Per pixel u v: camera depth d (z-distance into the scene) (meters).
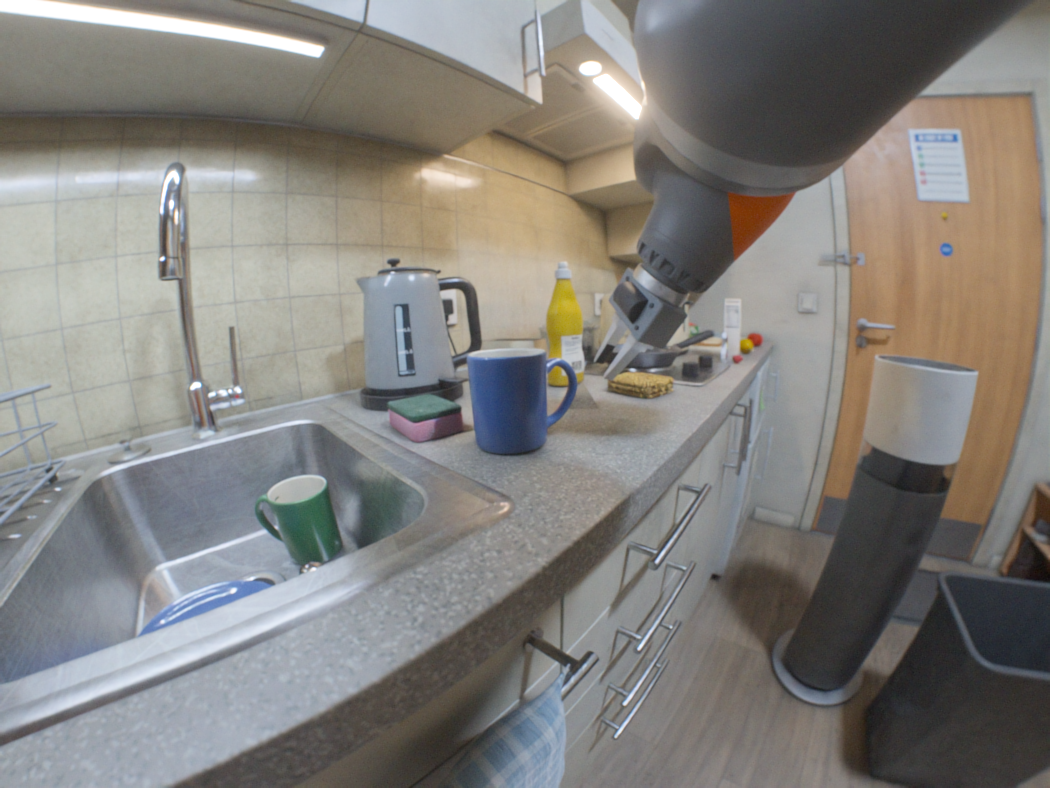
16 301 0.197
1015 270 0.568
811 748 0.466
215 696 0.080
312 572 0.163
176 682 0.078
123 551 0.248
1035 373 0.560
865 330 1.075
